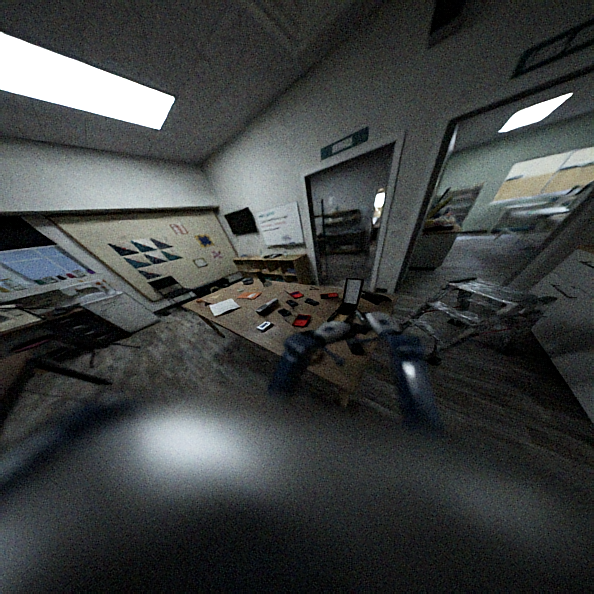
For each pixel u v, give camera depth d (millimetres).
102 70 1037
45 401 1463
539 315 876
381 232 1818
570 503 53
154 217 2490
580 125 3225
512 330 1015
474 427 848
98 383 1441
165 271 2819
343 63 1174
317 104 1392
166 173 2299
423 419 356
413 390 373
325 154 1603
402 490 54
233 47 1040
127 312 2271
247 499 53
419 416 359
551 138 3465
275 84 1360
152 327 2503
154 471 62
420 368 380
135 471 63
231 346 1777
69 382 1645
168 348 1925
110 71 1054
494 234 4577
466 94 1008
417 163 1318
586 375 839
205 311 1282
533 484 58
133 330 2388
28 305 1881
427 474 59
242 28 952
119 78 1101
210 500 53
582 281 1045
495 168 4095
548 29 786
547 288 1286
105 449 75
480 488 55
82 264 2163
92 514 52
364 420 96
